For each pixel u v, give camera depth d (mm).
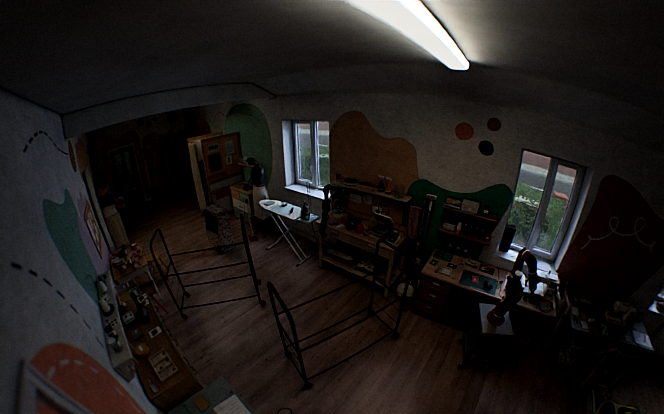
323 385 2091
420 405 1787
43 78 483
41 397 190
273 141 4450
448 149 2600
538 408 1339
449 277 2556
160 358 1350
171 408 1152
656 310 1021
